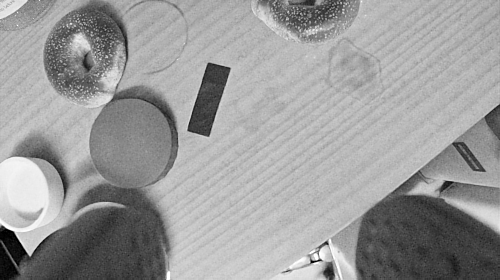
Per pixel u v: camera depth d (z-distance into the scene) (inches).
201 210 9.66
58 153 10.12
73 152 10.06
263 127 9.52
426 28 9.12
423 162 9.09
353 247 33.39
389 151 9.19
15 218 9.31
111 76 9.31
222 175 9.61
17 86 10.31
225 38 9.66
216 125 9.65
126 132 9.16
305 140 9.41
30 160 8.87
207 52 9.70
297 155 9.43
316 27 8.37
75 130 10.07
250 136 9.55
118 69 9.43
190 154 9.71
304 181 9.40
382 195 9.19
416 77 9.13
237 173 9.58
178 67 9.78
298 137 9.43
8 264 45.02
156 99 9.83
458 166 31.89
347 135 9.30
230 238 9.57
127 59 9.93
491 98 8.91
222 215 9.60
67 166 10.08
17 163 9.18
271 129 9.50
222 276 9.58
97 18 8.91
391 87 9.20
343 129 9.32
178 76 9.77
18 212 9.50
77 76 9.14
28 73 10.27
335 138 9.34
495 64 8.91
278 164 9.47
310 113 9.41
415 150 9.12
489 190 33.61
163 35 9.84
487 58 8.93
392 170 9.17
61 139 10.11
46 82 10.20
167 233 9.74
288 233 9.42
